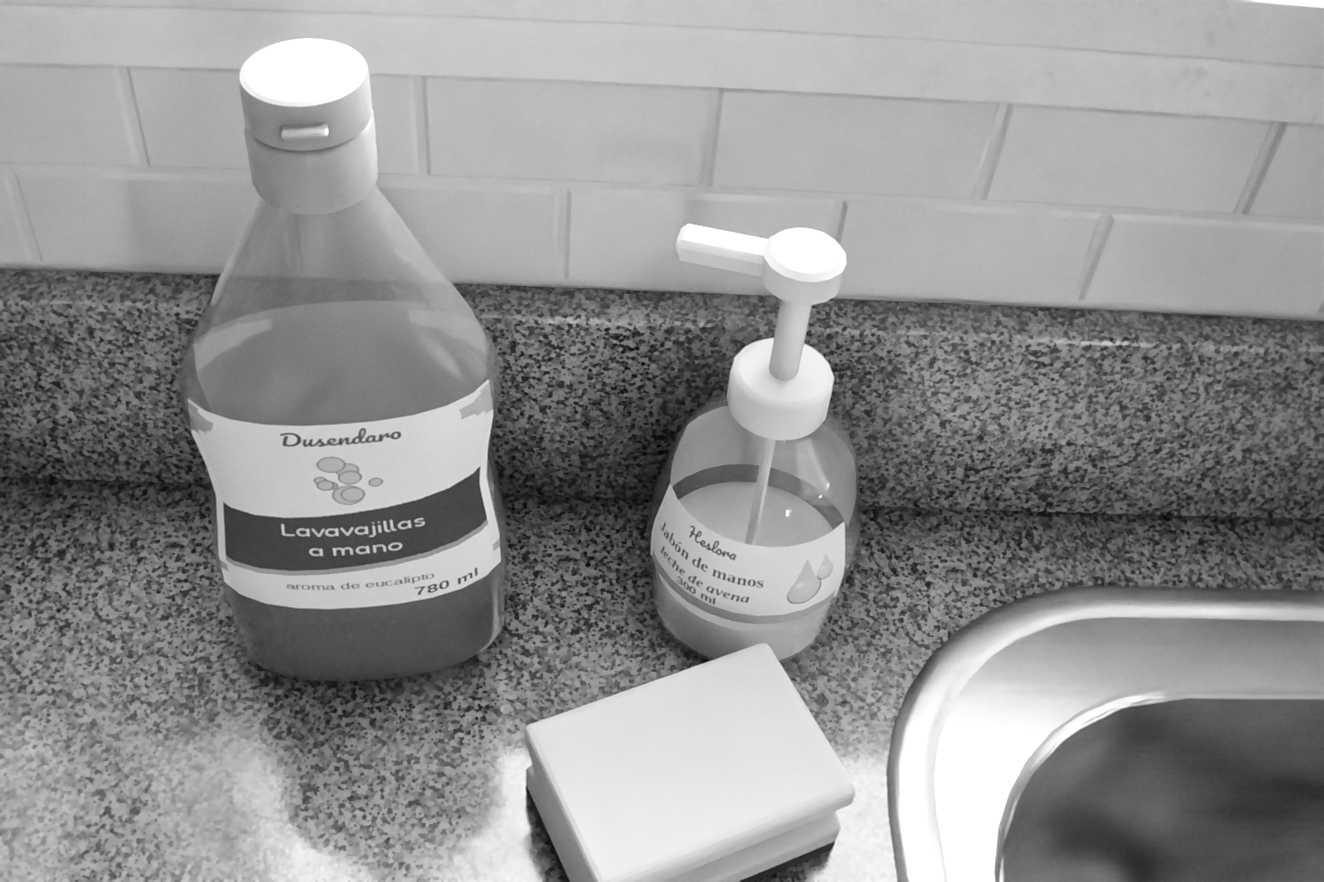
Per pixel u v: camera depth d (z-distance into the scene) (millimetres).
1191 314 532
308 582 464
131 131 472
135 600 533
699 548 484
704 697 466
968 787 494
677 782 443
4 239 504
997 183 488
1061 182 488
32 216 496
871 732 511
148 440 554
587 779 442
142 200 491
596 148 477
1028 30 439
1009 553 574
